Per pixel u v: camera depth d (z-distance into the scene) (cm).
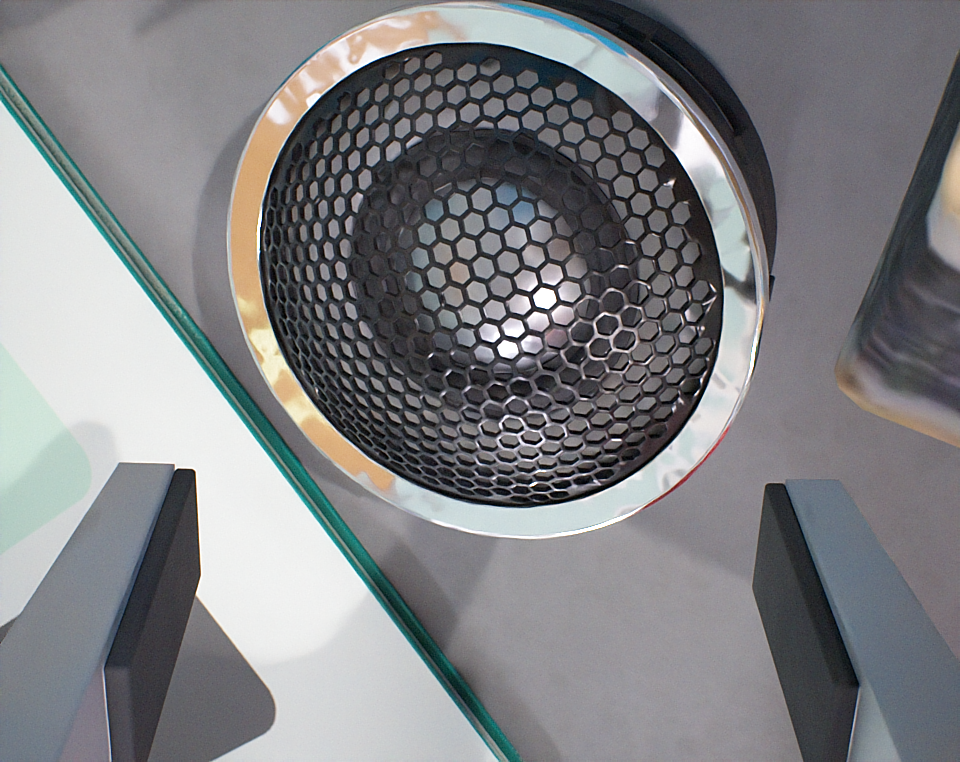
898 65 21.3
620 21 21.4
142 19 24.8
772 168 22.4
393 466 22.1
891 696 11.6
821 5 21.3
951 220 7.5
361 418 21.4
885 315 8.6
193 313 26.6
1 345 27.5
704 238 19.3
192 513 14.6
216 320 26.5
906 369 8.9
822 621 12.7
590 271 19.1
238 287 21.8
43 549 29.0
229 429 26.6
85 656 11.7
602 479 21.0
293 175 21.2
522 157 19.0
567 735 27.4
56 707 11.1
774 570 14.3
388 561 27.3
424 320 21.3
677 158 19.1
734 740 26.3
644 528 25.3
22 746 10.7
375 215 21.0
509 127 20.0
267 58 24.4
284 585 27.5
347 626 27.4
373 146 20.7
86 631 12.0
